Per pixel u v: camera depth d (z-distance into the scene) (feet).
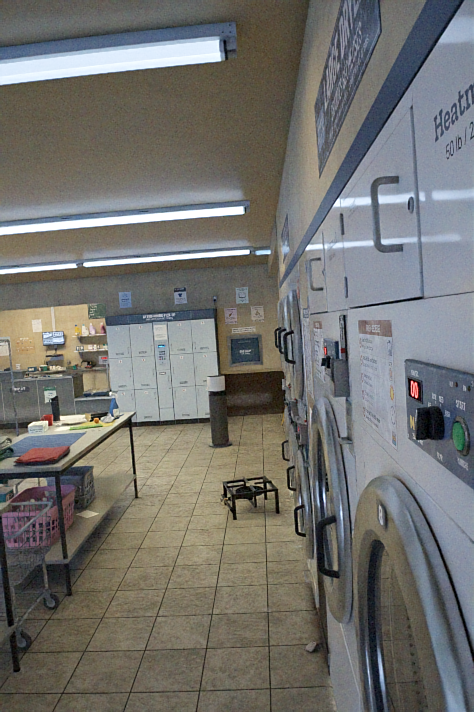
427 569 2.183
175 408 29.617
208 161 10.721
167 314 29.309
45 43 5.820
